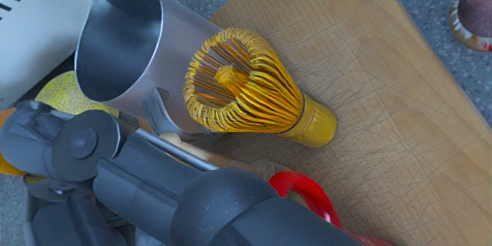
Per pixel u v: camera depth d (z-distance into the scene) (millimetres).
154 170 89
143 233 143
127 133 95
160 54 309
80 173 92
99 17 364
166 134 270
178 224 80
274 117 279
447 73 304
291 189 271
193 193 81
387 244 275
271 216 74
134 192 87
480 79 313
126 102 323
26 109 106
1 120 522
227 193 79
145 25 385
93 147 93
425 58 313
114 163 90
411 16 351
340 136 333
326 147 337
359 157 321
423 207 290
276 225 73
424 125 302
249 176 83
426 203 290
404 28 327
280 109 278
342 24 356
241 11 420
